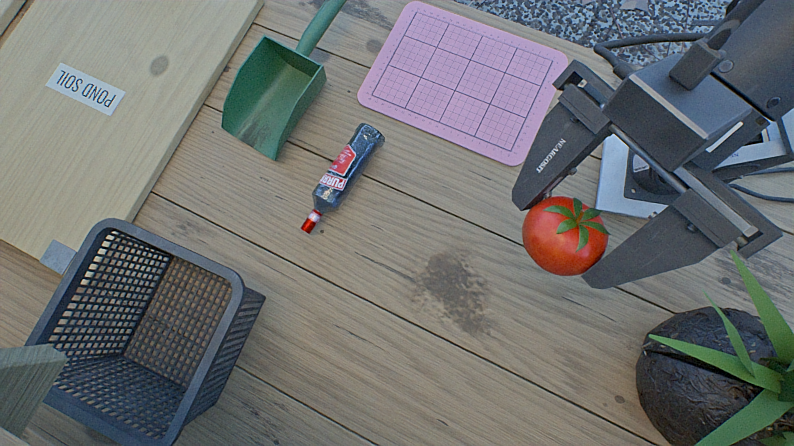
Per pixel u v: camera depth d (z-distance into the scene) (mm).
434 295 550
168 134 614
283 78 635
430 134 598
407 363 536
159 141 613
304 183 599
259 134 620
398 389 531
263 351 556
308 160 606
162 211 611
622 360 514
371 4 651
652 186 526
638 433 496
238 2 652
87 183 610
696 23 279
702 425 420
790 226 529
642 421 499
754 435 399
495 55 611
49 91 649
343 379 539
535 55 606
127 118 626
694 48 184
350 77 628
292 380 545
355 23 647
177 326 571
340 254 573
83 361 517
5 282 609
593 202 557
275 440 531
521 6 1582
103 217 596
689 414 428
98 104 636
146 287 568
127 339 568
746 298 516
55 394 446
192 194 612
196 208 607
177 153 628
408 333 544
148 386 524
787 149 375
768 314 396
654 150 196
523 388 518
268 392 544
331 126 614
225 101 588
